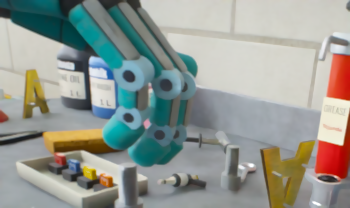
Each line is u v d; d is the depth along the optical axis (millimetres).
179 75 211
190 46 854
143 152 218
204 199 462
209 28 810
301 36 694
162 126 215
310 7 670
